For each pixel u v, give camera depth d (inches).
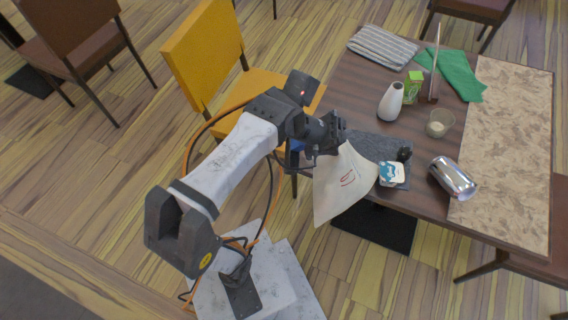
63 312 55.81
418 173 34.89
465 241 59.89
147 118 78.37
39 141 75.78
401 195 33.59
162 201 15.88
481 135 37.12
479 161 35.32
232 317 29.43
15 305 56.69
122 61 89.65
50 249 61.84
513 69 42.50
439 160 32.97
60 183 69.53
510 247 30.41
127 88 84.01
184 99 81.26
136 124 77.49
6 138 76.60
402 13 96.69
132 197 67.14
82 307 56.13
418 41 46.20
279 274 31.29
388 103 36.50
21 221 65.14
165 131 76.06
